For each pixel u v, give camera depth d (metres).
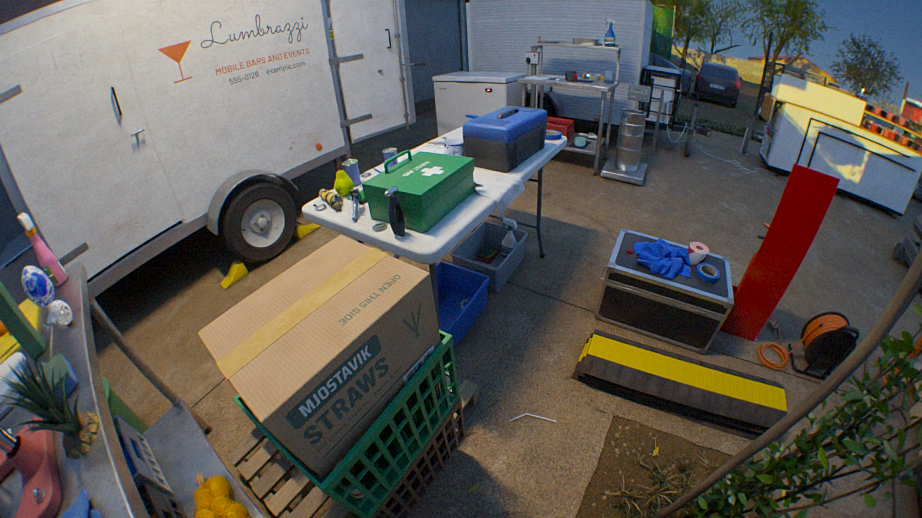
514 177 1.218
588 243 2.133
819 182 0.879
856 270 1.661
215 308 1.734
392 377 0.578
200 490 0.656
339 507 0.811
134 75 1.132
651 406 1.166
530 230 2.291
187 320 1.642
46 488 0.151
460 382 1.219
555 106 3.779
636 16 2.748
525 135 1.279
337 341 0.462
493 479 1.003
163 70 1.264
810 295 1.540
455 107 3.469
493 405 1.249
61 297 0.481
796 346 1.179
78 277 0.550
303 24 1.911
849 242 1.963
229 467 0.977
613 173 2.900
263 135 1.971
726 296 1.182
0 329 0.329
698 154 3.642
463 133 1.257
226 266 2.095
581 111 3.643
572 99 3.622
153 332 1.543
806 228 0.984
